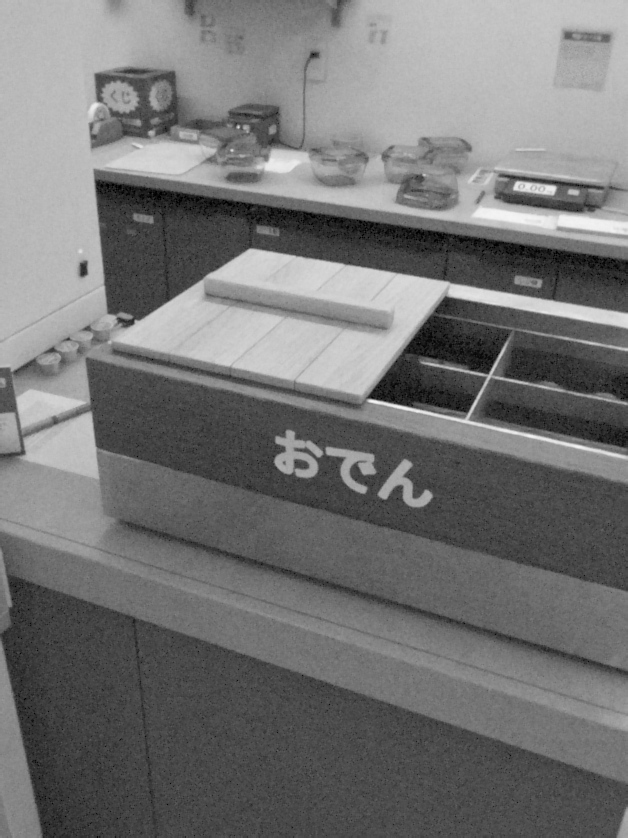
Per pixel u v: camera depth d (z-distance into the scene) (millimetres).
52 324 1404
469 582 856
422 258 2344
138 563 971
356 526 879
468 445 786
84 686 1147
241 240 2537
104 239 2729
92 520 1038
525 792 916
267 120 2839
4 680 1021
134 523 1008
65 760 1254
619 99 2523
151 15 2963
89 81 3174
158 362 913
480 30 2583
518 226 2199
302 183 2500
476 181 2574
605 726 796
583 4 2448
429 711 876
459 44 2623
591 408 934
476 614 871
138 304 2796
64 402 1287
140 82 2842
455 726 911
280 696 1000
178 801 1187
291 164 2682
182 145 2855
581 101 2565
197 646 1017
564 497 770
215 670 1024
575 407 941
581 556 792
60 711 1198
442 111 2734
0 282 1269
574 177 2357
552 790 899
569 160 2533
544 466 764
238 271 1125
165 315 992
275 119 2893
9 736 1057
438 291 1085
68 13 1279
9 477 1111
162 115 2976
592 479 751
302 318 997
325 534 901
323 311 996
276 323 982
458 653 865
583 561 793
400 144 2834
